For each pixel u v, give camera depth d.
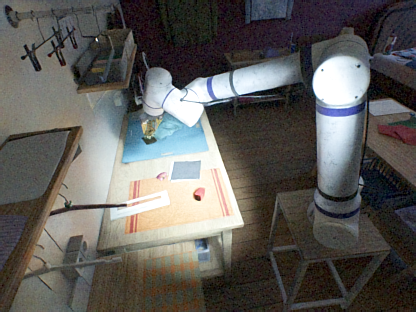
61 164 0.560
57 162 0.565
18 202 0.474
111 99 1.804
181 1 2.815
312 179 2.454
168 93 0.948
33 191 0.494
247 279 1.726
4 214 0.453
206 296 1.652
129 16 2.900
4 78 0.688
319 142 0.794
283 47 3.412
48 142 0.610
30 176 0.530
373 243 1.131
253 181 2.473
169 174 1.482
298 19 3.248
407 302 1.566
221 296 1.647
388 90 3.254
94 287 0.989
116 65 1.177
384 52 3.368
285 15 3.118
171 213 1.255
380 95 3.479
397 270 1.724
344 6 3.247
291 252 1.865
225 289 1.681
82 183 1.094
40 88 0.866
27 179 0.524
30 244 0.406
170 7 2.833
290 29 3.308
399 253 1.610
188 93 0.984
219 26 3.134
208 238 1.768
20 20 0.766
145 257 1.079
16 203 0.473
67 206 0.608
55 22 1.065
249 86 0.924
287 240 1.945
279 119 3.378
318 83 0.649
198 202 1.303
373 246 1.119
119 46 1.394
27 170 0.547
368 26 3.467
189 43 3.111
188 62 3.343
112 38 1.728
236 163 2.701
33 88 0.823
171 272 1.020
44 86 0.895
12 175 0.536
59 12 0.763
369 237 1.155
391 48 3.322
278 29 3.282
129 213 1.257
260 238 1.971
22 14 0.752
